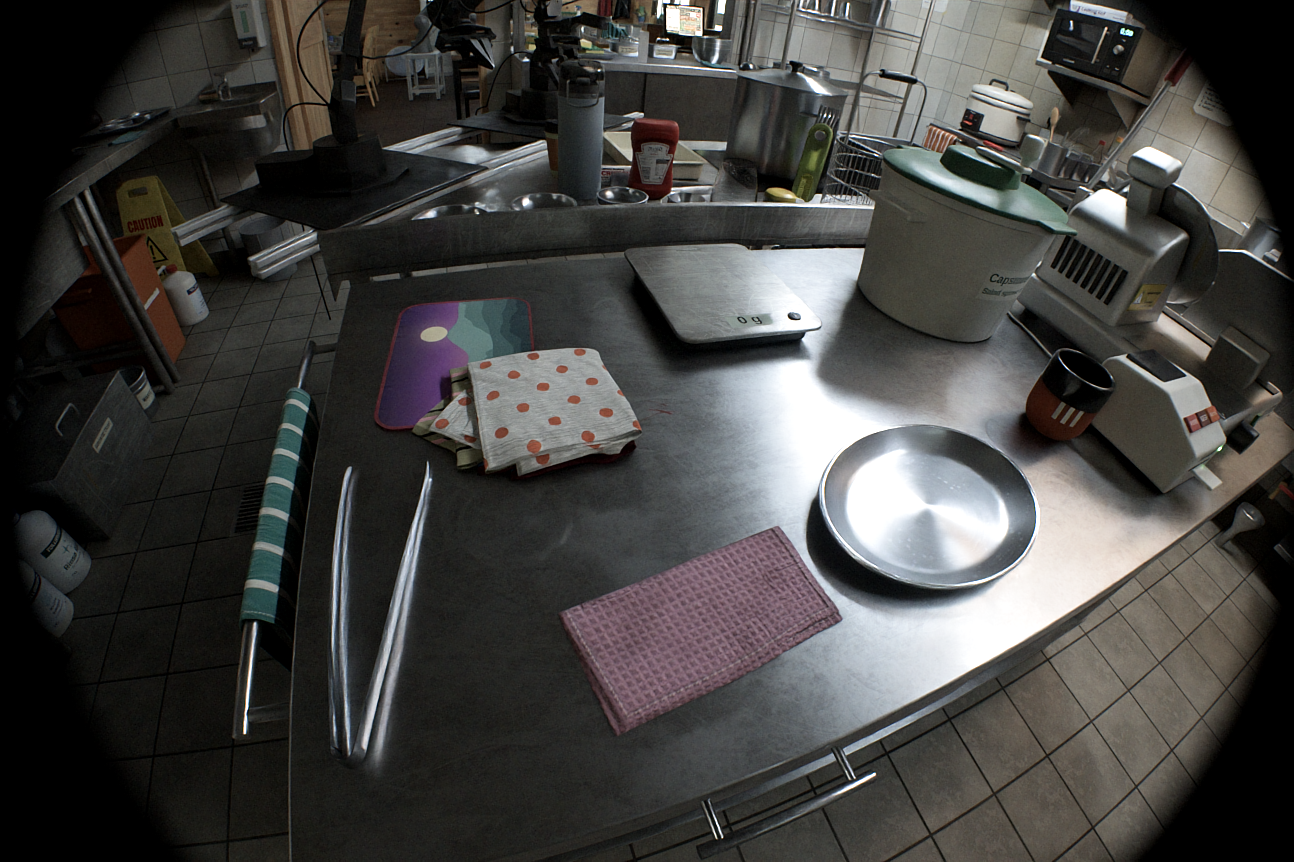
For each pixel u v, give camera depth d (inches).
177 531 49.26
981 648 14.56
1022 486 19.16
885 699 13.31
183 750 33.96
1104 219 26.20
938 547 17.35
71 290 52.54
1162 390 19.71
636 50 89.53
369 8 254.19
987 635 14.90
